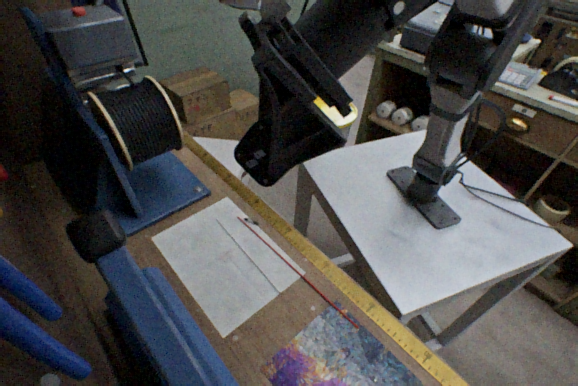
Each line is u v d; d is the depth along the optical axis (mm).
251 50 2103
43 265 381
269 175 317
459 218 686
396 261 615
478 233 671
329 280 525
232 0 180
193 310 482
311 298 502
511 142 1346
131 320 316
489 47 387
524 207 729
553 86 1072
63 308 353
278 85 230
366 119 1618
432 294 568
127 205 610
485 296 861
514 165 1380
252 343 451
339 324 473
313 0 2208
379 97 1600
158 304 329
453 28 419
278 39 212
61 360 193
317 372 426
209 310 483
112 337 451
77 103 503
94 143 537
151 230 587
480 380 1142
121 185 527
